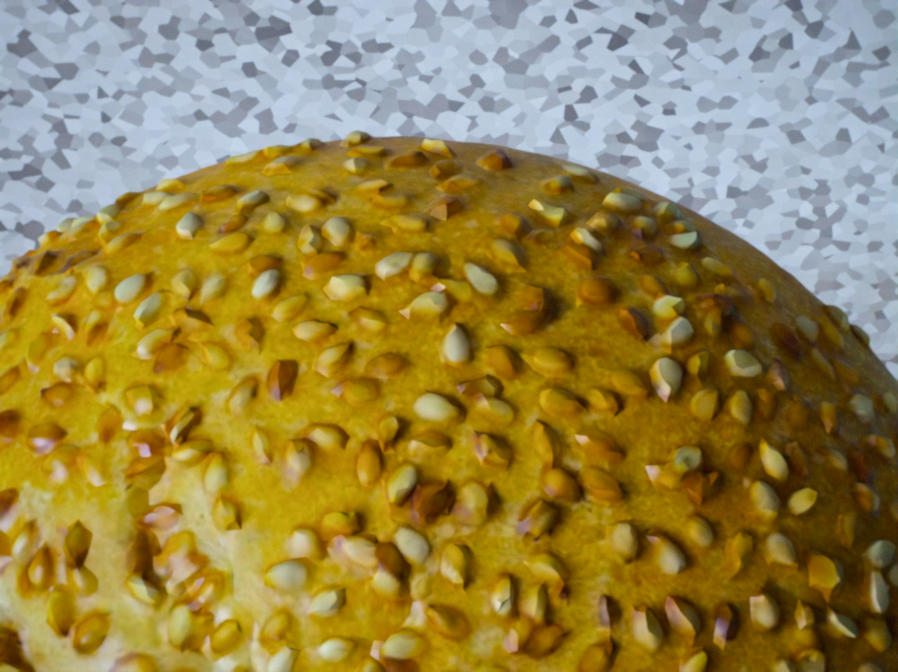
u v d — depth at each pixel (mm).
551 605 127
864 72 253
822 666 130
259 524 127
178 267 136
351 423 128
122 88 256
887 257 273
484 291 132
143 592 128
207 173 145
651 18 248
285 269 134
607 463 129
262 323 132
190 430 130
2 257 275
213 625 128
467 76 254
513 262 133
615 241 137
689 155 262
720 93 255
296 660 127
